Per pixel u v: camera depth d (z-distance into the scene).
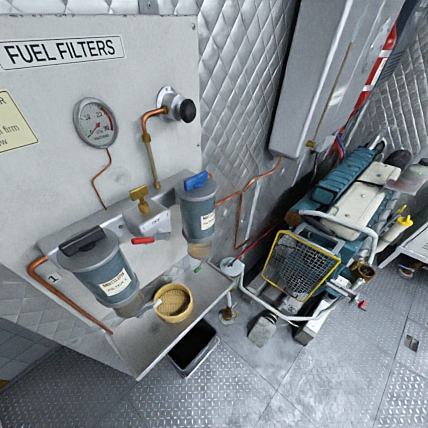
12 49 0.258
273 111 0.788
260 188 1.101
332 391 1.323
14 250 0.384
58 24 0.275
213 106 0.563
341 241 1.083
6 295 0.434
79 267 0.338
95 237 0.364
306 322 1.430
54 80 0.300
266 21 0.538
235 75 0.561
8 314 0.460
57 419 1.238
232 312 1.667
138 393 1.322
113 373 1.398
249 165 0.882
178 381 1.365
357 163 1.299
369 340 1.531
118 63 0.345
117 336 0.783
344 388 1.333
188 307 0.800
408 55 1.434
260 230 1.522
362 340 1.531
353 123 1.813
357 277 1.179
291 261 1.392
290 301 1.731
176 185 0.503
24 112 0.296
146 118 0.405
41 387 1.347
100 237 0.372
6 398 1.309
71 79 0.313
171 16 0.364
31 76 0.282
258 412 1.254
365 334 1.560
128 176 0.472
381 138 1.511
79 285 0.541
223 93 0.564
